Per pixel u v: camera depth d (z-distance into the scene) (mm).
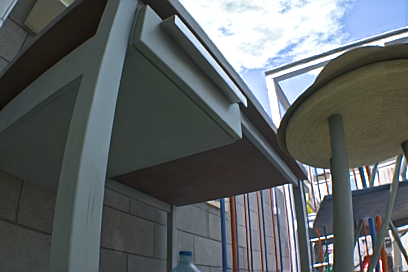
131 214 1451
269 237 3177
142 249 1441
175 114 599
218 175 1267
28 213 946
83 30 564
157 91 532
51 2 1015
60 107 560
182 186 1376
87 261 268
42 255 940
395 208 949
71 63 527
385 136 434
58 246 266
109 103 365
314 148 463
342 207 308
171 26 495
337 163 340
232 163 1163
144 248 1457
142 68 477
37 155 751
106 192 1345
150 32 455
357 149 472
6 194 883
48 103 545
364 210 908
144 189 1408
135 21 457
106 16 435
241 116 833
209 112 600
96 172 317
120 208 1396
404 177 4209
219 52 687
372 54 298
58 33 562
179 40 526
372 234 1323
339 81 333
